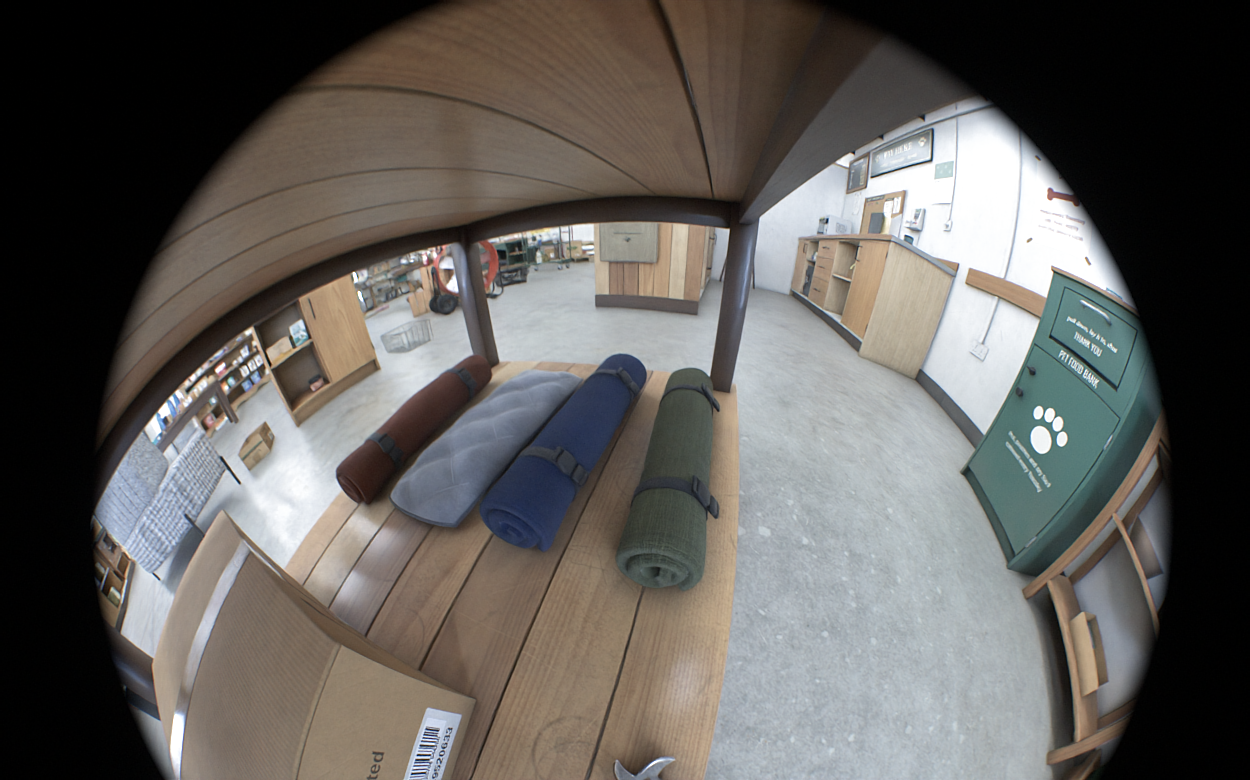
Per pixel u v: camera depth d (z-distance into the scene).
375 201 0.122
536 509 0.340
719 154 0.147
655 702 0.266
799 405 0.928
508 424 0.503
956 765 0.193
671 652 0.302
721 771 0.299
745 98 0.050
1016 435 0.437
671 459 0.388
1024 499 0.406
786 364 1.194
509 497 0.332
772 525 0.581
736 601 0.475
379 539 0.384
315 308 0.757
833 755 0.288
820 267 2.043
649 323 1.501
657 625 0.323
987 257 0.449
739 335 0.568
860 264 1.307
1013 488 0.460
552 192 0.323
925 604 0.434
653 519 0.320
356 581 0.331
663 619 0.327
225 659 0.062
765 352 1.278
